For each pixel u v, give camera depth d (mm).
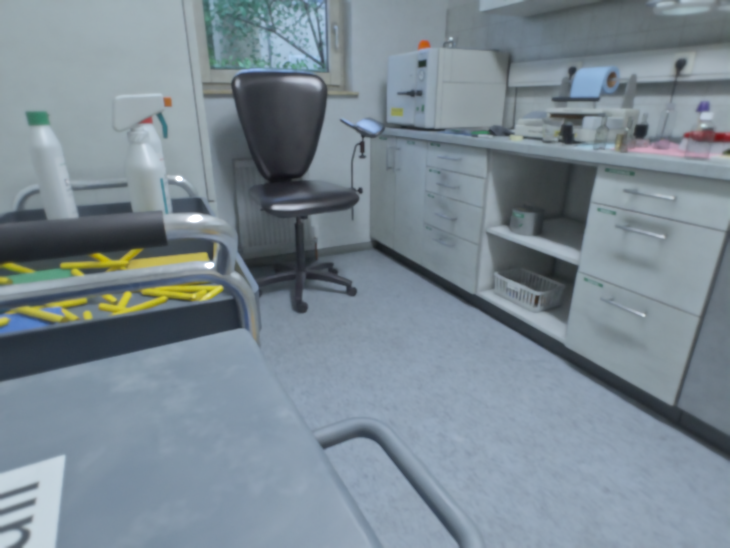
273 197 2207
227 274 473
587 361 1879
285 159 2538
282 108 2447
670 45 1877
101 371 296
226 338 337
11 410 259
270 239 2960
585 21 2196
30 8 854
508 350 2052
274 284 2781
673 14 1472
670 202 1417
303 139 2536
